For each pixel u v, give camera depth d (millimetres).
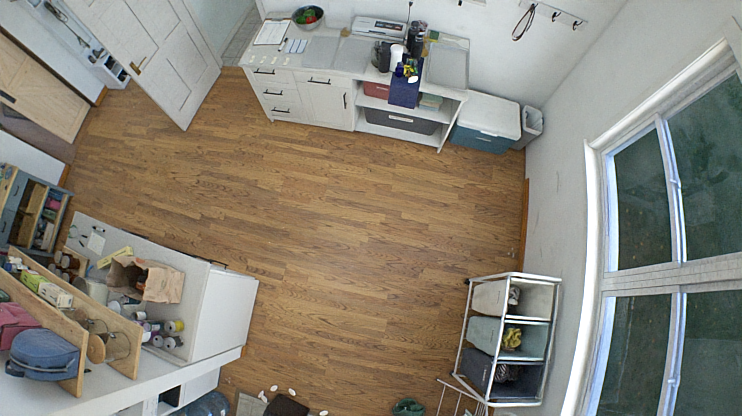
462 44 1945
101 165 2640
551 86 2168
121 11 1437
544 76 2092
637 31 1126
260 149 2685
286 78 2037
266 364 2175
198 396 1753
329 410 2082
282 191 2576
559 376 1406
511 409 1771
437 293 2363
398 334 2271
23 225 1880
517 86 2319
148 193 2554
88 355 776
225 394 2078
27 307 670
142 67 1875
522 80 2229
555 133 2147
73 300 983
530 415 1520
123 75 2931
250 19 3204
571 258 1664
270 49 1911
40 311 672
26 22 1549
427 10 1830
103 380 798
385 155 2680
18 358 463
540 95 2322
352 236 2481
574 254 1640
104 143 2719
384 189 2594
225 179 2601
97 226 1537
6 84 1634
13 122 2876
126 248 1455
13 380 490
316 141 2710
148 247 1514
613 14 1309
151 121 2787
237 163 2645
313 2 1929
